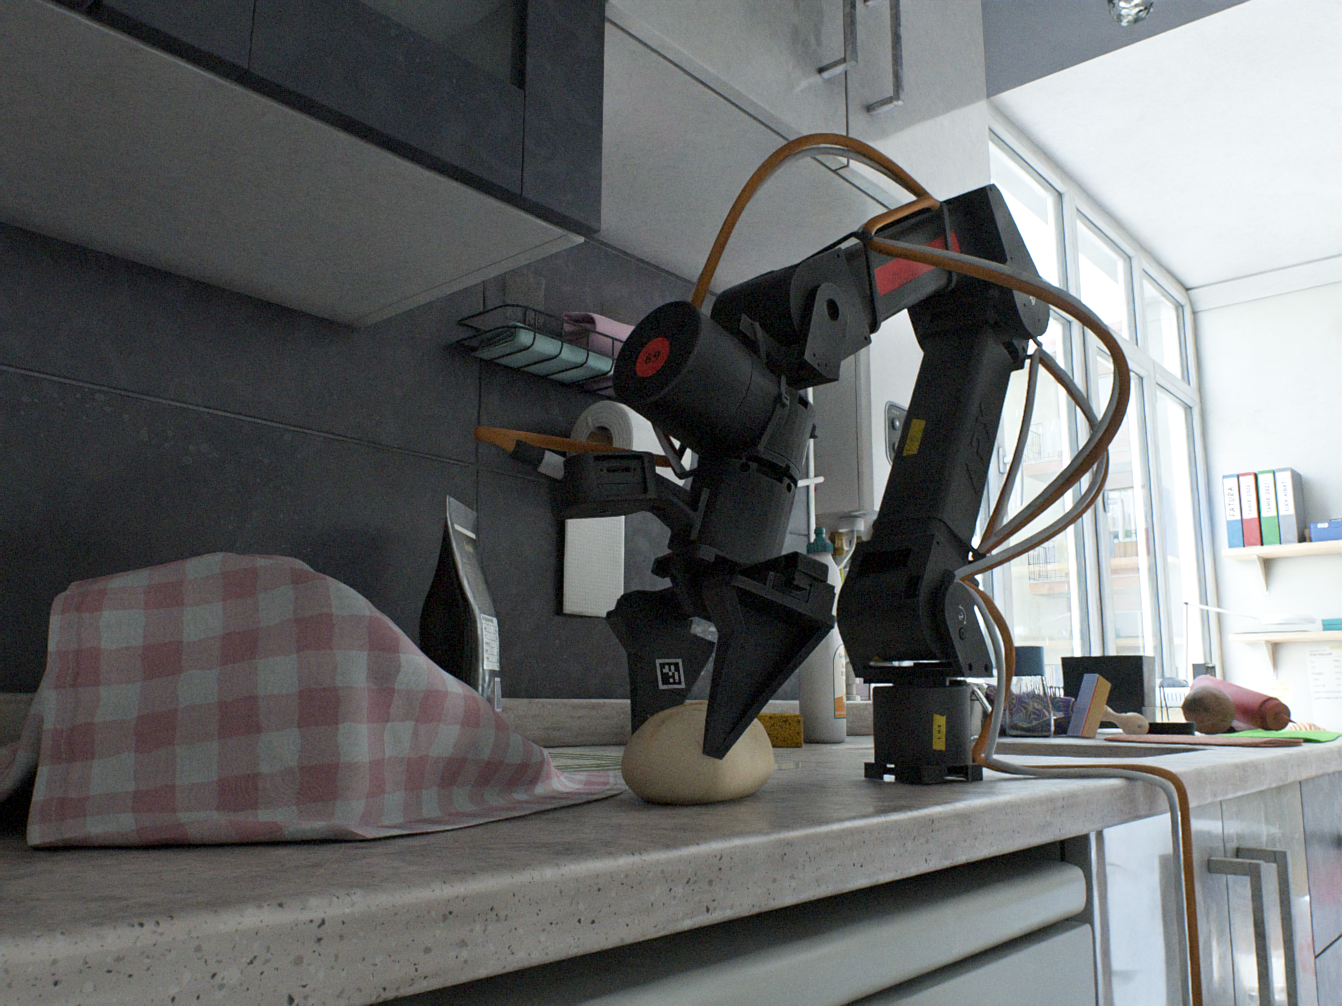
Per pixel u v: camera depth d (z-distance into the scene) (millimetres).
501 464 1133
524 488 1154
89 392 826
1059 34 1840
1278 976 1016
